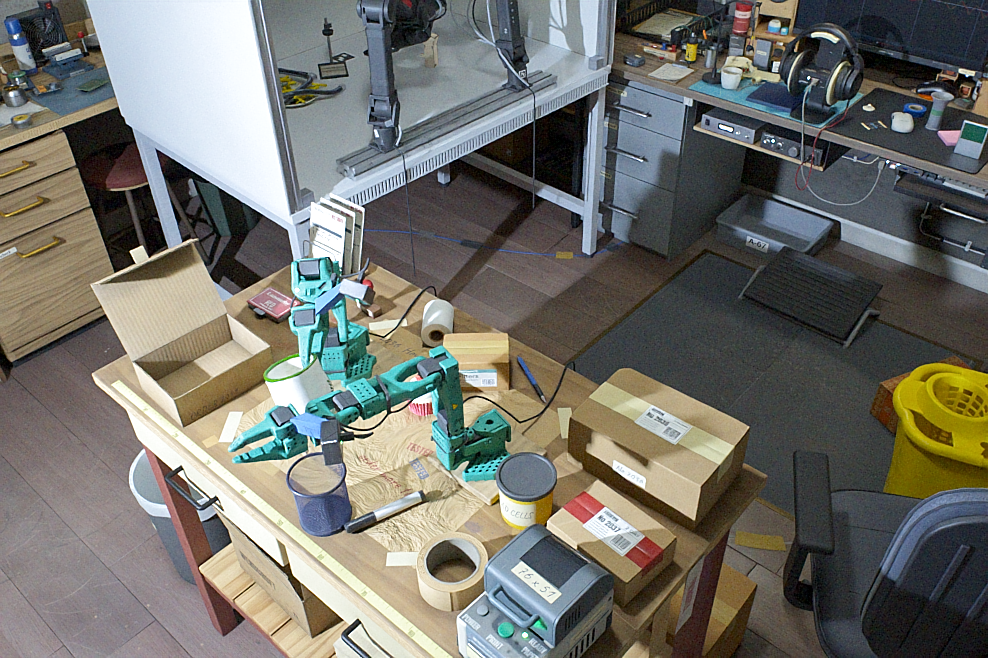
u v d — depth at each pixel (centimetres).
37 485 260.0
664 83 296.3
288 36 306.7
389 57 232.7
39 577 234.7
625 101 316.9
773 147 281.5
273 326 178.1
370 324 177.8
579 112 331.5
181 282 164.9
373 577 130.6
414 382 125.6
